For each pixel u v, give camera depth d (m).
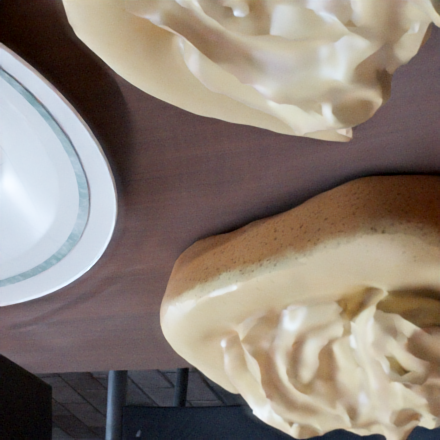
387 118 0.233
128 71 0.185
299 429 0.286
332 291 0.252
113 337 0.378
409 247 0.232
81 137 0.227
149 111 0.245
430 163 0.246
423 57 0.212
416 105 0.227
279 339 0.269
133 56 0.180
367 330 0.240
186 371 1.724
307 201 0.261
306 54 0.148
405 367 0.240
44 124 0.229
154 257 0.314
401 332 0.236
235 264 0.266
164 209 0.286
